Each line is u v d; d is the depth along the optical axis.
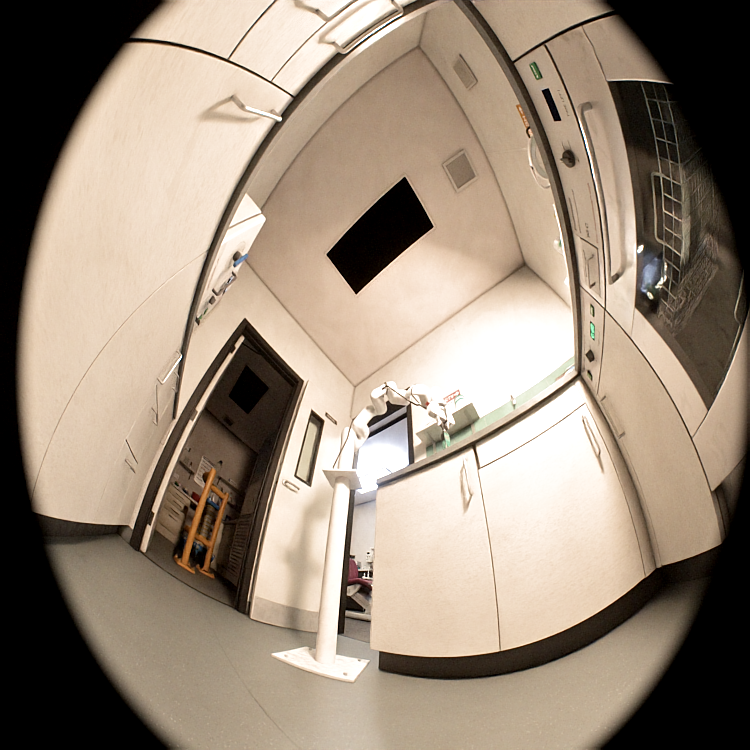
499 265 2.233
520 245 2.035
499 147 1.244
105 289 0.116
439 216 2.004
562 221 0.412
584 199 0.286
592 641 0.187
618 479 0.399
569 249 0.444
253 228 0.754
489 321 2.153
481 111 1.090
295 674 0.386
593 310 0.450
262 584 1.061
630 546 0.248
